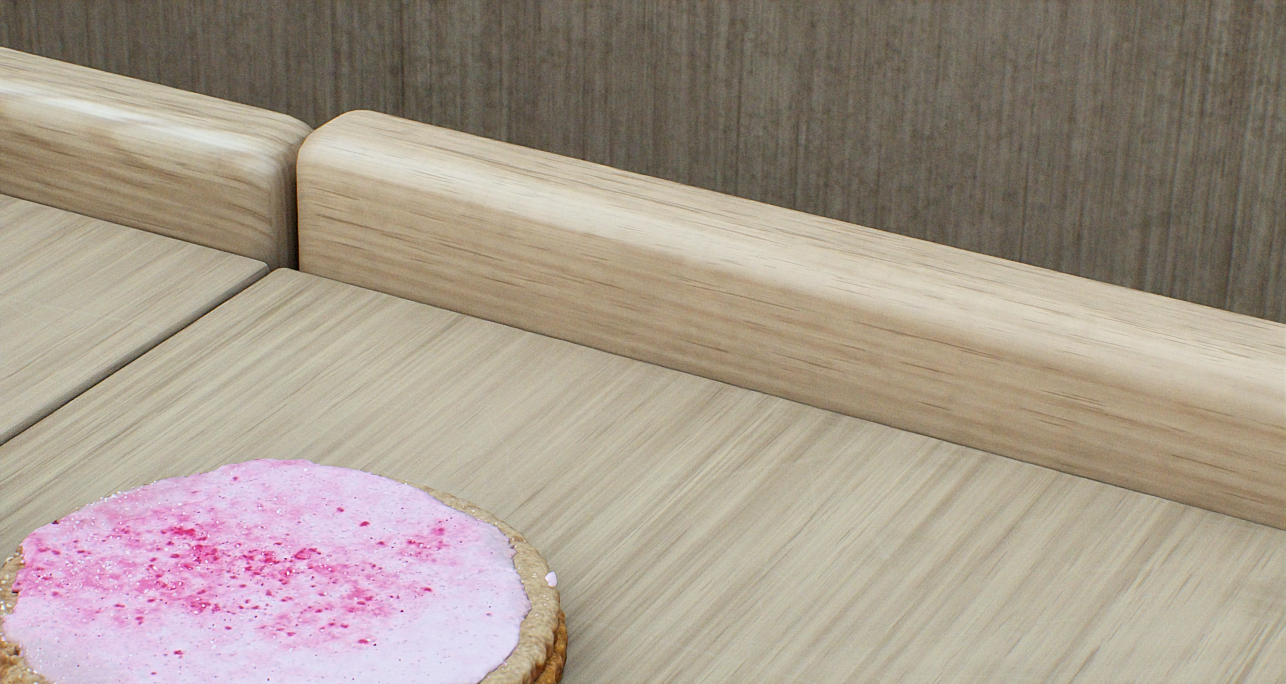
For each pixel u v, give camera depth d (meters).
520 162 0.464
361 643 0.365
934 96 0.979
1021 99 0.964
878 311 0.433
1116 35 0.941
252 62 1.107
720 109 1.019
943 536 0.410
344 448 0.428
